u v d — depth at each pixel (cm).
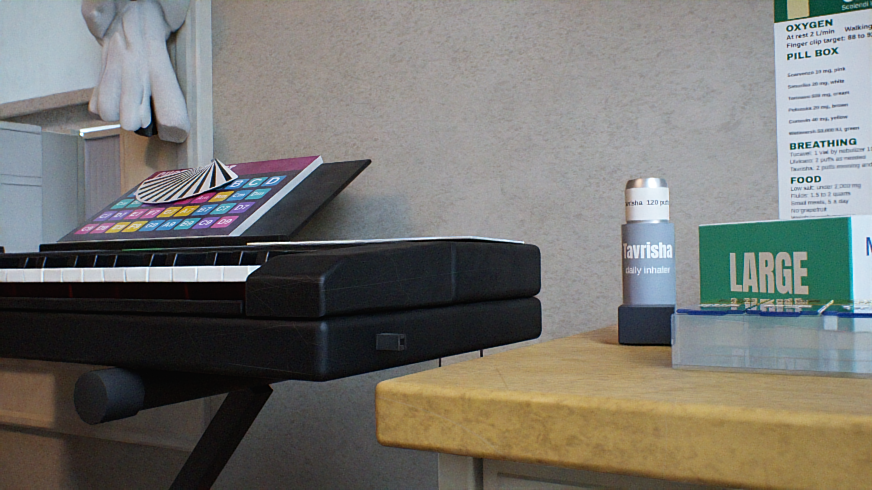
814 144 80.6
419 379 31.7
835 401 25.5
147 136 119.1
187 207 102.4
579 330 92.8
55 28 145.4
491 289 65.3
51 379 138.4
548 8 95.1
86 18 115.3
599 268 91.7
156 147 126.0
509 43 97.6
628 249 44.7
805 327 48.8
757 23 83.4
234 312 50.9
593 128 92.2
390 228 105.9
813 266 48.2
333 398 110.4
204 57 121.2
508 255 68.0
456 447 29.6
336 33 110.6
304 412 112.9
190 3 121.1
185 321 53.2
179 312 53.4
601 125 91.7
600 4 91.9
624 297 45.2
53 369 138.2
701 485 28.2
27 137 135.9
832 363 34.0
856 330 45.8
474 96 99.9
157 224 100.3
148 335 54.8
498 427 28.8
